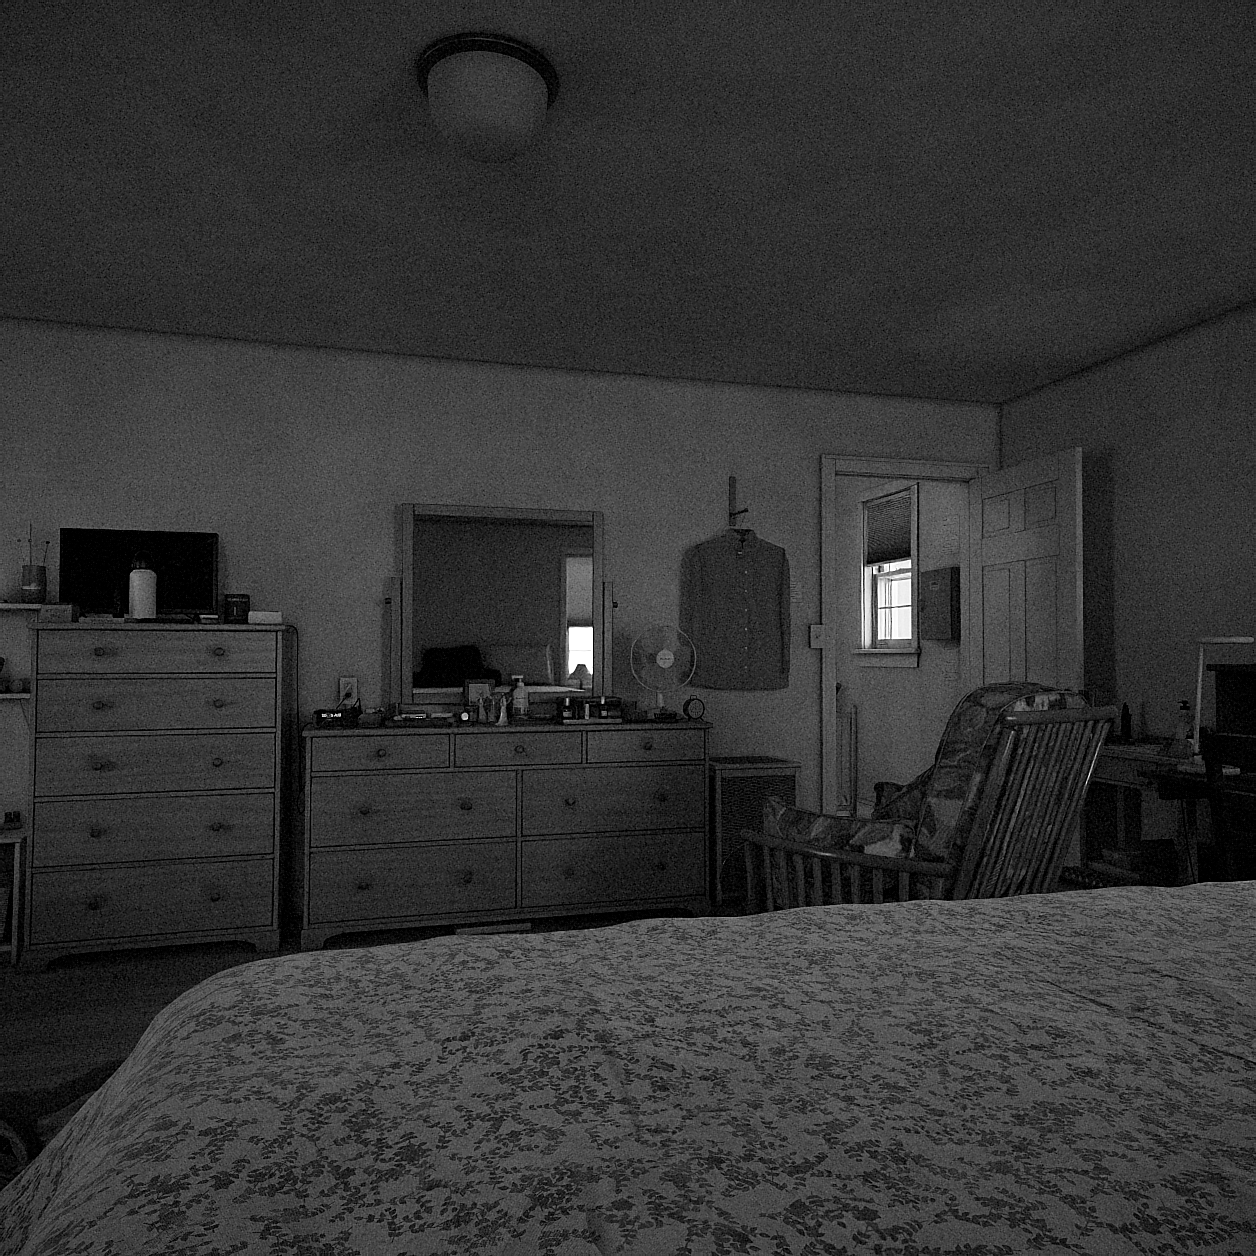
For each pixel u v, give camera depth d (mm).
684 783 3963
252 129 2429
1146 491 4074
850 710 6461
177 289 3481
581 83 2223
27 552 3799
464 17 2002
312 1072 679
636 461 4477
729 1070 696
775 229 2967
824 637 4689
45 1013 2958
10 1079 2509
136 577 3581
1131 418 4159
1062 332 3921
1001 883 2588
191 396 3970
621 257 3171
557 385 4383
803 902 2788
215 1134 594
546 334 3926
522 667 4237
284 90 2262
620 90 2249
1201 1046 747
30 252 3187
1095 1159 574
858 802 6379
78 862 3381
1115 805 4226
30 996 3106
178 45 2108
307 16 2006
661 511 4504
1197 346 3842
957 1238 498
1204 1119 635
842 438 4767
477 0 1951
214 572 3755
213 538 3757
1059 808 2663
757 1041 743
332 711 3746
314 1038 754
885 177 2653
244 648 3538
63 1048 2696
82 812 3387
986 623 4802
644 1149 582
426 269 3277
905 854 2618
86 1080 1807
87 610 3649
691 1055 715
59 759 3372
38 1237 534
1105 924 1055
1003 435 4982
